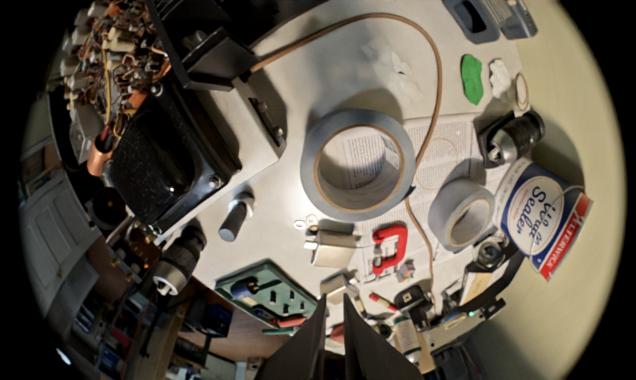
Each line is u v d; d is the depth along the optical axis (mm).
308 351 57
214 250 253
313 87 162
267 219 231
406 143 148
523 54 115
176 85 88
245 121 124
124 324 2836
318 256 226
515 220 192
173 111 85
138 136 70
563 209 96
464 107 173
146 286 973
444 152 202
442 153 202
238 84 121
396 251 277
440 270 326
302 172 157
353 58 150
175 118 87
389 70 154
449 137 192
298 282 297
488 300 404
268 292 305
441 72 149
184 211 119
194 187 111
